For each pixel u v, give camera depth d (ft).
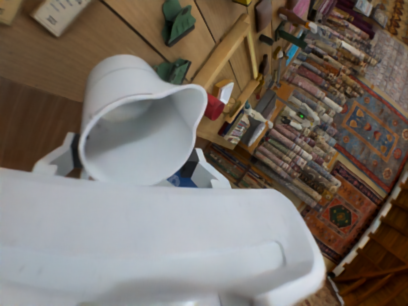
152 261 0.228
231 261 0.267
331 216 11.618
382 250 8.991
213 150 13.576
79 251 0.191
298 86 11.841
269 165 10.787
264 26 2.345
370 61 10.867
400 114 10.350
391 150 10.470
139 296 0.180
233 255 0.277
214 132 3.836
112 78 0.350
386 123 10.762
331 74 10.060
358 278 9.009
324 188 11.998
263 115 5.291
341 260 11.002
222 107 2.459
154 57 1.264
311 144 10.684
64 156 0.328
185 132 0.439
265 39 2.693
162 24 1.117
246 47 2.574
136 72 0.376
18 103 2.552
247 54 2.777
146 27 1.039
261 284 0.228
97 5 0.710
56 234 0.191
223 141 4.853
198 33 1.454
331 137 10.905
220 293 0.213
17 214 0.179
